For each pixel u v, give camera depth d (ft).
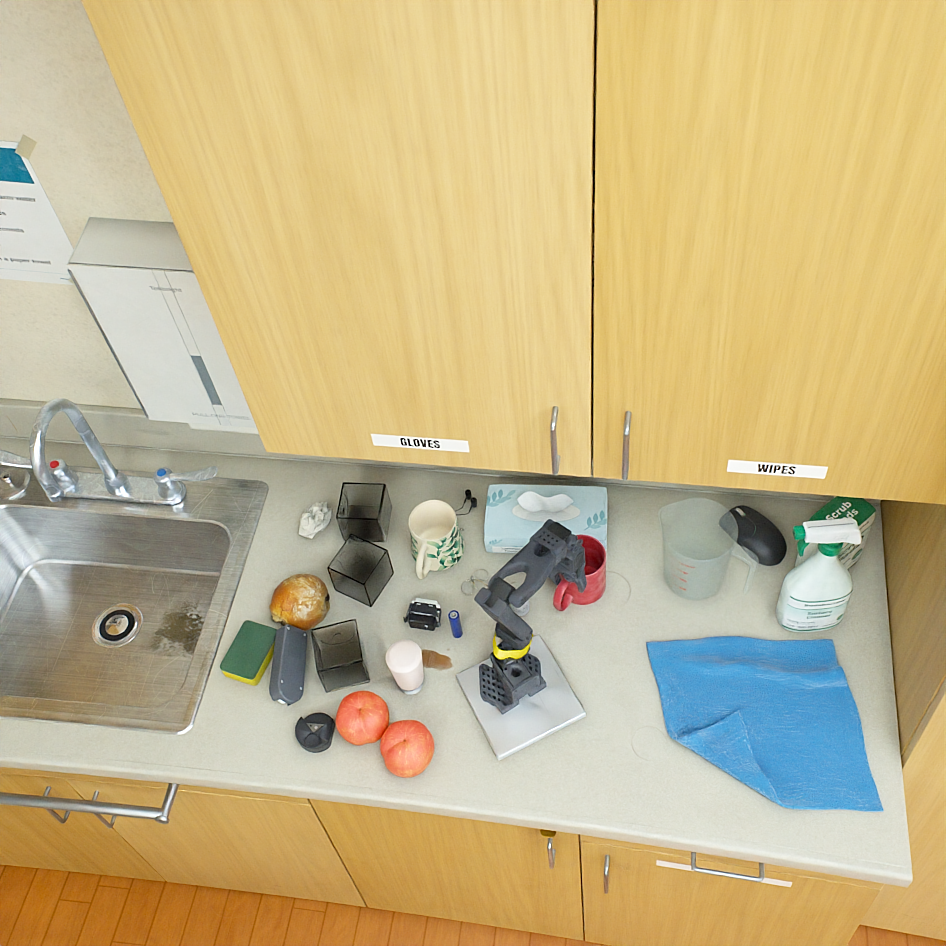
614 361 4.317
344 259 4.102
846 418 4.381
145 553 7.250
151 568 7.364
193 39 3.464
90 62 4.965
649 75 3.306
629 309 4.078
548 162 3.605
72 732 6.144
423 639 6.259
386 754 5.689
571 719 5.866
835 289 3.858
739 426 4.517
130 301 5.669
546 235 3.853
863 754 5.671
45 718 6.193
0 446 7.350
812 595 5.770
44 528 7.206
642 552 6.455
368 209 3.887
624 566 6.413
